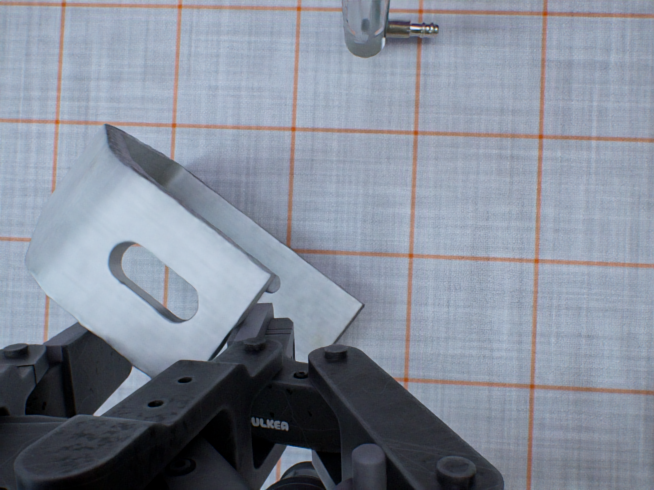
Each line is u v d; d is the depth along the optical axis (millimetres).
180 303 291
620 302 280
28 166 297
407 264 286
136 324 139
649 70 282
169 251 140
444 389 283
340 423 97
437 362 284
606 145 282
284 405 115
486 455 282
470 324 284
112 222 141
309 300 280
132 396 87
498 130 285
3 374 99
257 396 117
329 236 288
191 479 74
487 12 287
